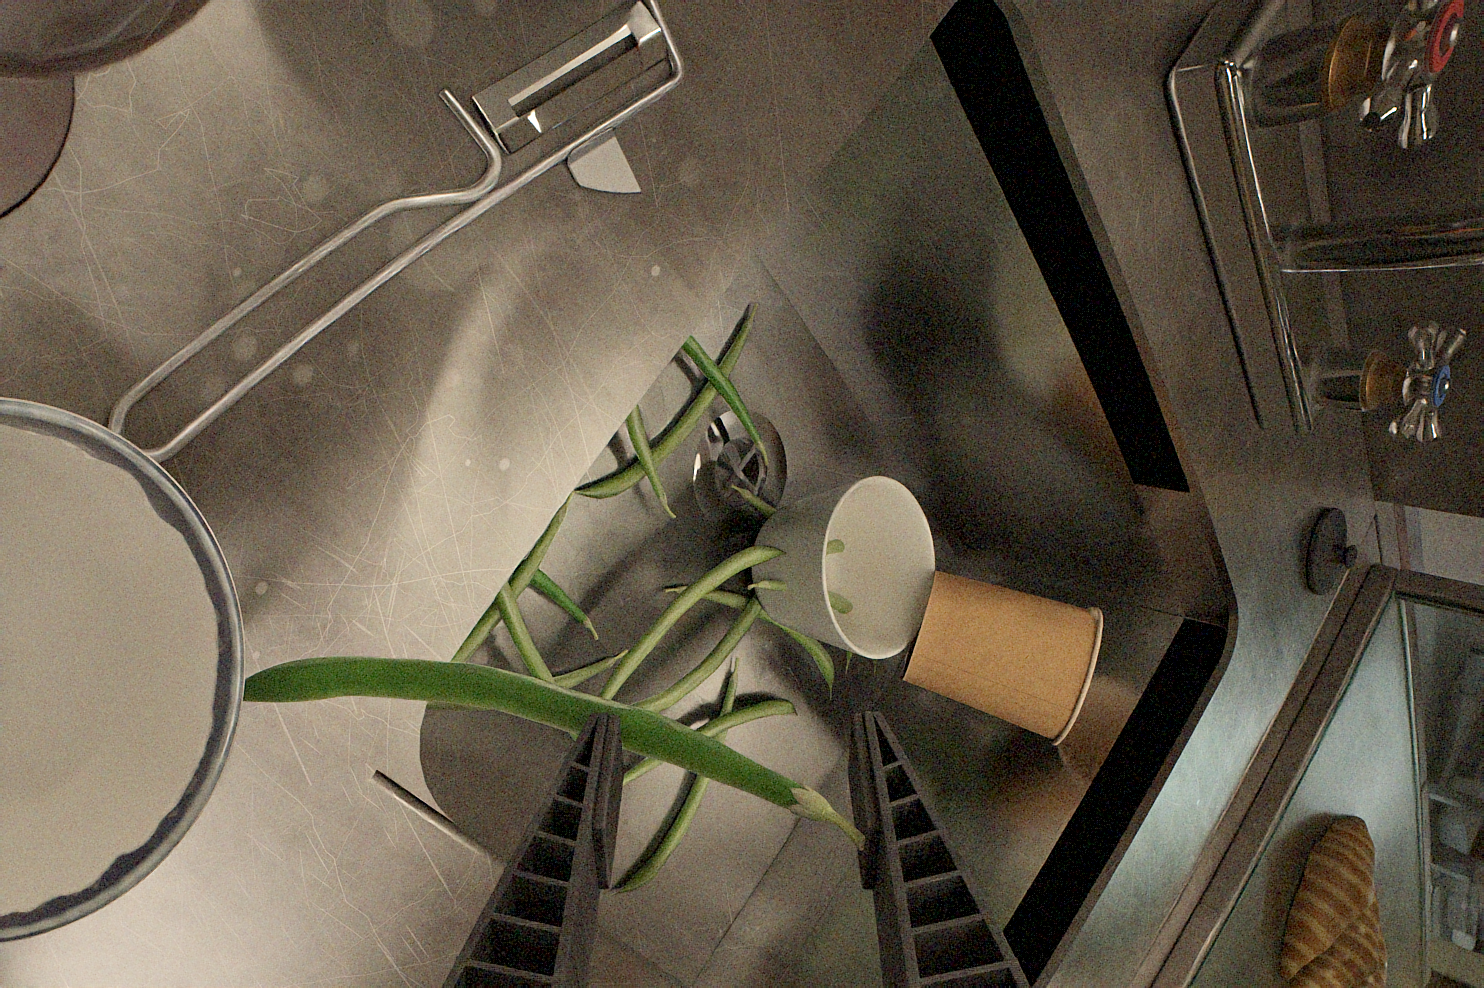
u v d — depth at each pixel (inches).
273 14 7.59
